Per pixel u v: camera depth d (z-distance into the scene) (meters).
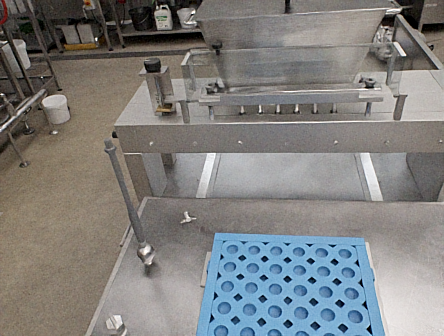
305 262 0.680
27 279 1.972
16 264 2.062
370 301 0.607
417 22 4.105
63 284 1.924
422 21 4.032
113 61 4.417
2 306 1.854
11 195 2.559
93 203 2.408
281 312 0.612
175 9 5.039
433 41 3.958
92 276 1.946
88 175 2.656
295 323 0.590
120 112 3.371
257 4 0.846
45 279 1.961
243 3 0.865
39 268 2.024
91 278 1.936
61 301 1.843
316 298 0.620
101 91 3.773
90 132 3.138
